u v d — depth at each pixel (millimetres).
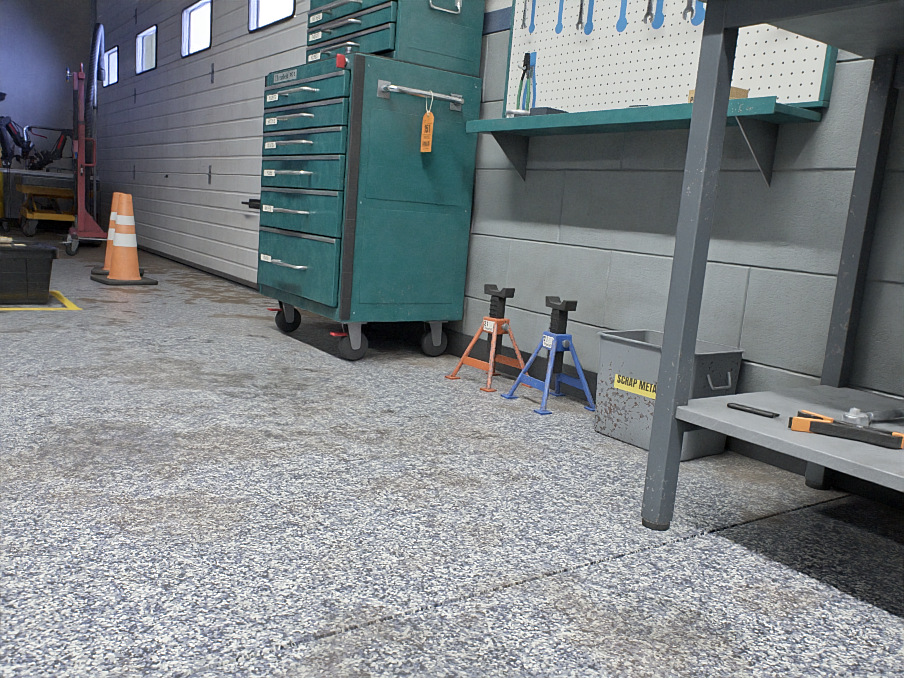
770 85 1733
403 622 972
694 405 1319
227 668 851
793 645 998
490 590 1076
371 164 2392
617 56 2097
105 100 7138
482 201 2638
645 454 1775
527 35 2394
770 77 1732
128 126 6459
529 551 1208
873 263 1581
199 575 1050
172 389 2005
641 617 1035
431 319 2625
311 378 2255
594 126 2040
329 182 2429
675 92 1943
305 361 2485
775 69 1722
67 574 1026
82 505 1246
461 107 2543
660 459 1317
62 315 2960
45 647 864
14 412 1705
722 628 1024
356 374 2357
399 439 1734
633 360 1812
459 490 1447
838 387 1587
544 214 2385
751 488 1599
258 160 4142
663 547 1267
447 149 2539
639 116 1845
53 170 7768
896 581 1215
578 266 2269
